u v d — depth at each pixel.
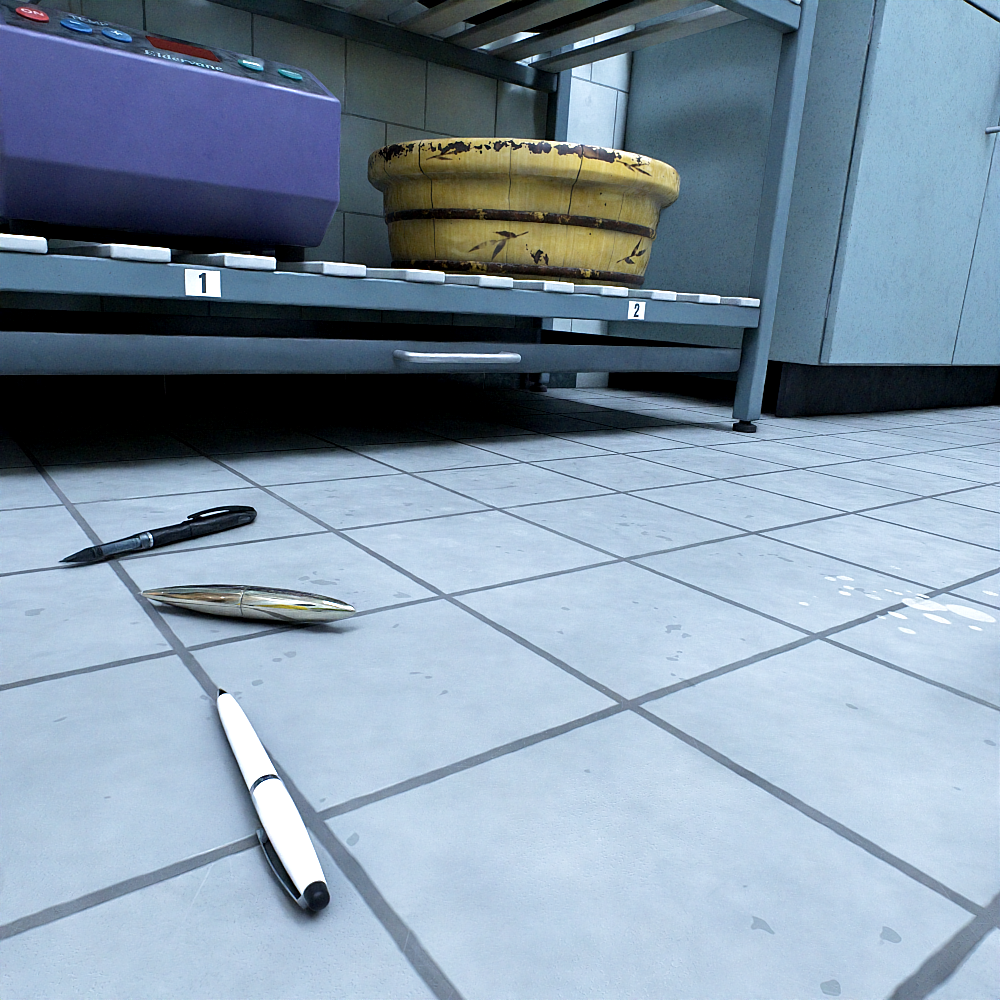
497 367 0.923
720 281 1.501
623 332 1.713
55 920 0.218
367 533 0.588
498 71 1.388
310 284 0.752
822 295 1.341
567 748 0.318
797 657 0.418
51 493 0.642
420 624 0.430
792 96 1.102
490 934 0.222
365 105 1.309
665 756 0.317
